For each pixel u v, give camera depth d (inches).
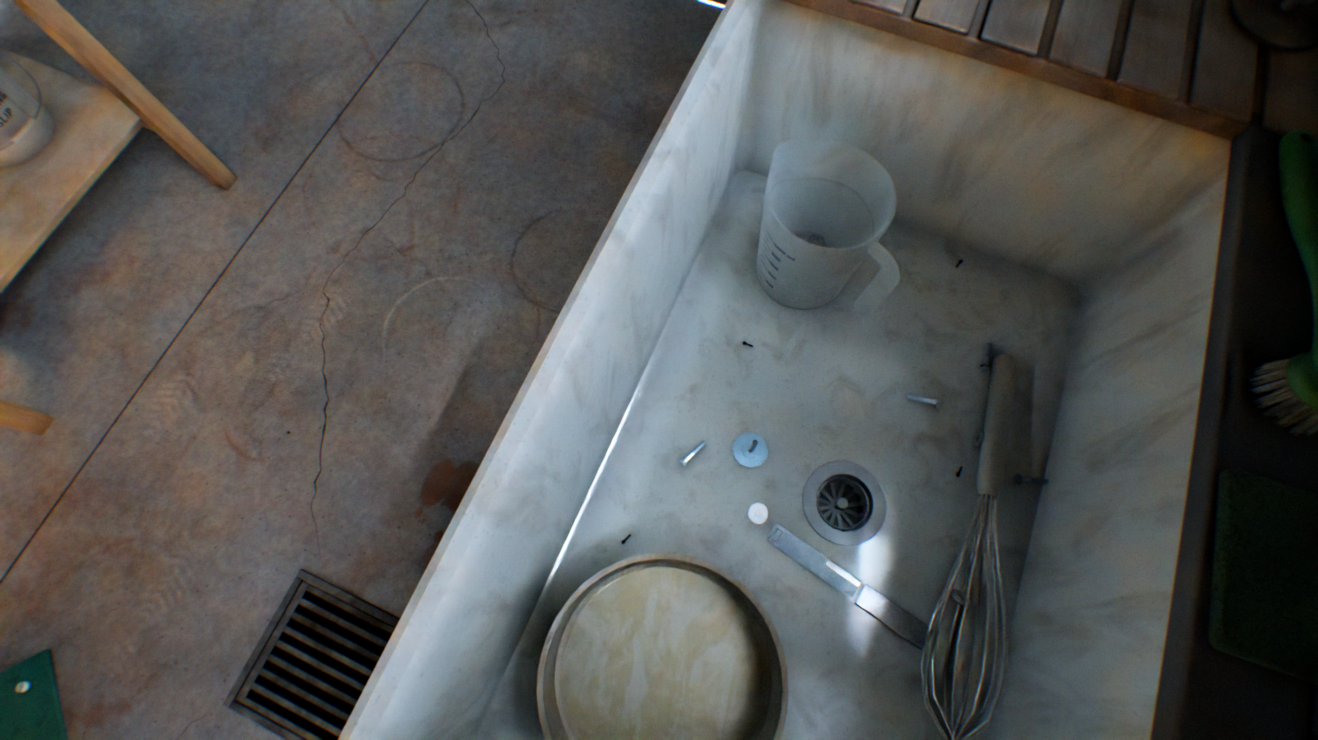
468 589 15.25
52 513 49.67
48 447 51.57
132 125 51.34
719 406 26.55
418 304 55.81
